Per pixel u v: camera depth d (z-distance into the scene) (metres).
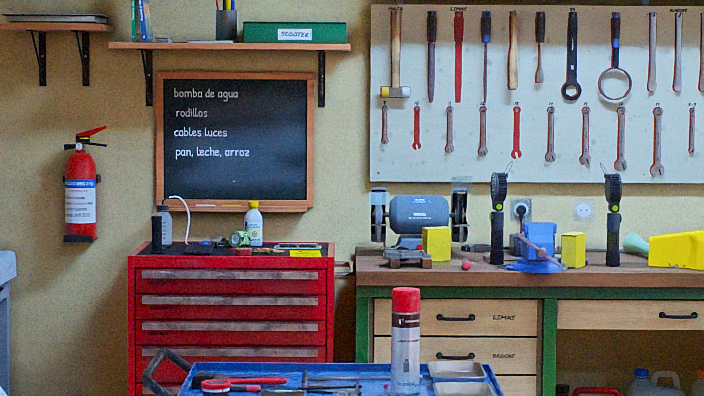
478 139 5.381
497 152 5.385
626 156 5.386
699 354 5.484
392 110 5.373
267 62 5.401
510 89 5.367
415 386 3.519
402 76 5.364
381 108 5.373
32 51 5.399
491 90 5.368
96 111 5.415
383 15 5.347
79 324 5.476
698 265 4.827
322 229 5.448
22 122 5.418
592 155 5.386
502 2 5.384
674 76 5.363
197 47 5.128
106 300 5.469
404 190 5.437
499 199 4.905
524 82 5.365
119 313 5.473
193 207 5.367
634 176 5.391
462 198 5.245
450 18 5.348
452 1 5.384
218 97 5.403
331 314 4.978
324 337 4.985
